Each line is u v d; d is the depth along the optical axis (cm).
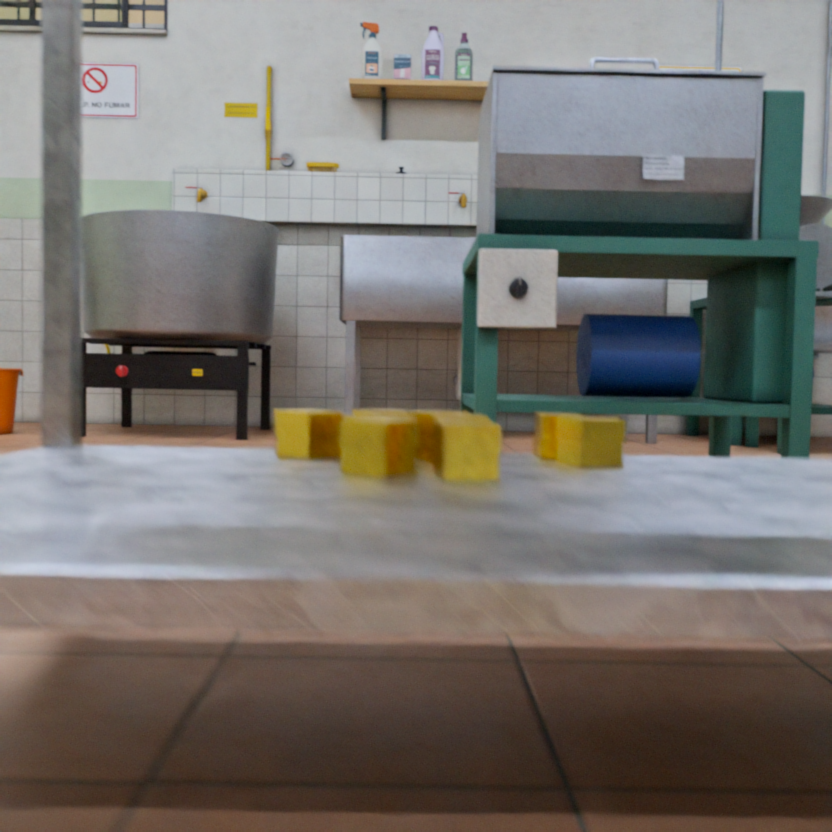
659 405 228.0
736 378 249.5
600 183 234.9
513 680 92.2
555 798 66.8
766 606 45.6
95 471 86.1
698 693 89.5
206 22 466.9
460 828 62.2
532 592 45.4
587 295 406.5
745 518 65.1
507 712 83.5
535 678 92.9
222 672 92.9
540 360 475.9
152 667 94.1
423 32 468.1
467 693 88.2
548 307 222.2
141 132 469.2
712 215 239.2
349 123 470.0
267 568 46.0
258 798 65.9
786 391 230.6
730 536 57.7
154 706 83.3
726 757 74.6
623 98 232.8
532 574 45.8
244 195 461.3
